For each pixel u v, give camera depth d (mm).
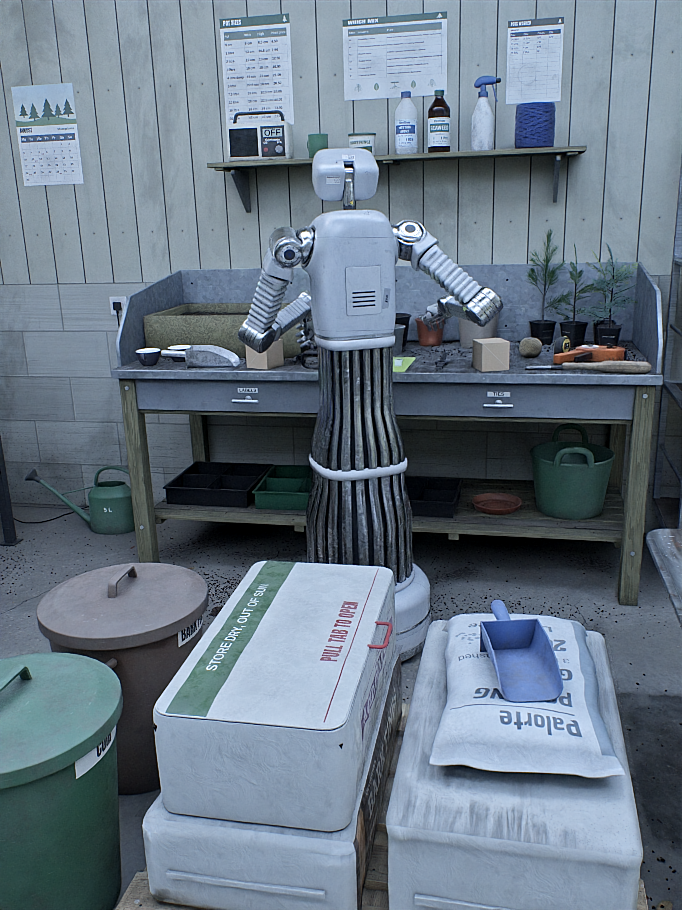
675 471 3104
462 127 3342
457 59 3273
